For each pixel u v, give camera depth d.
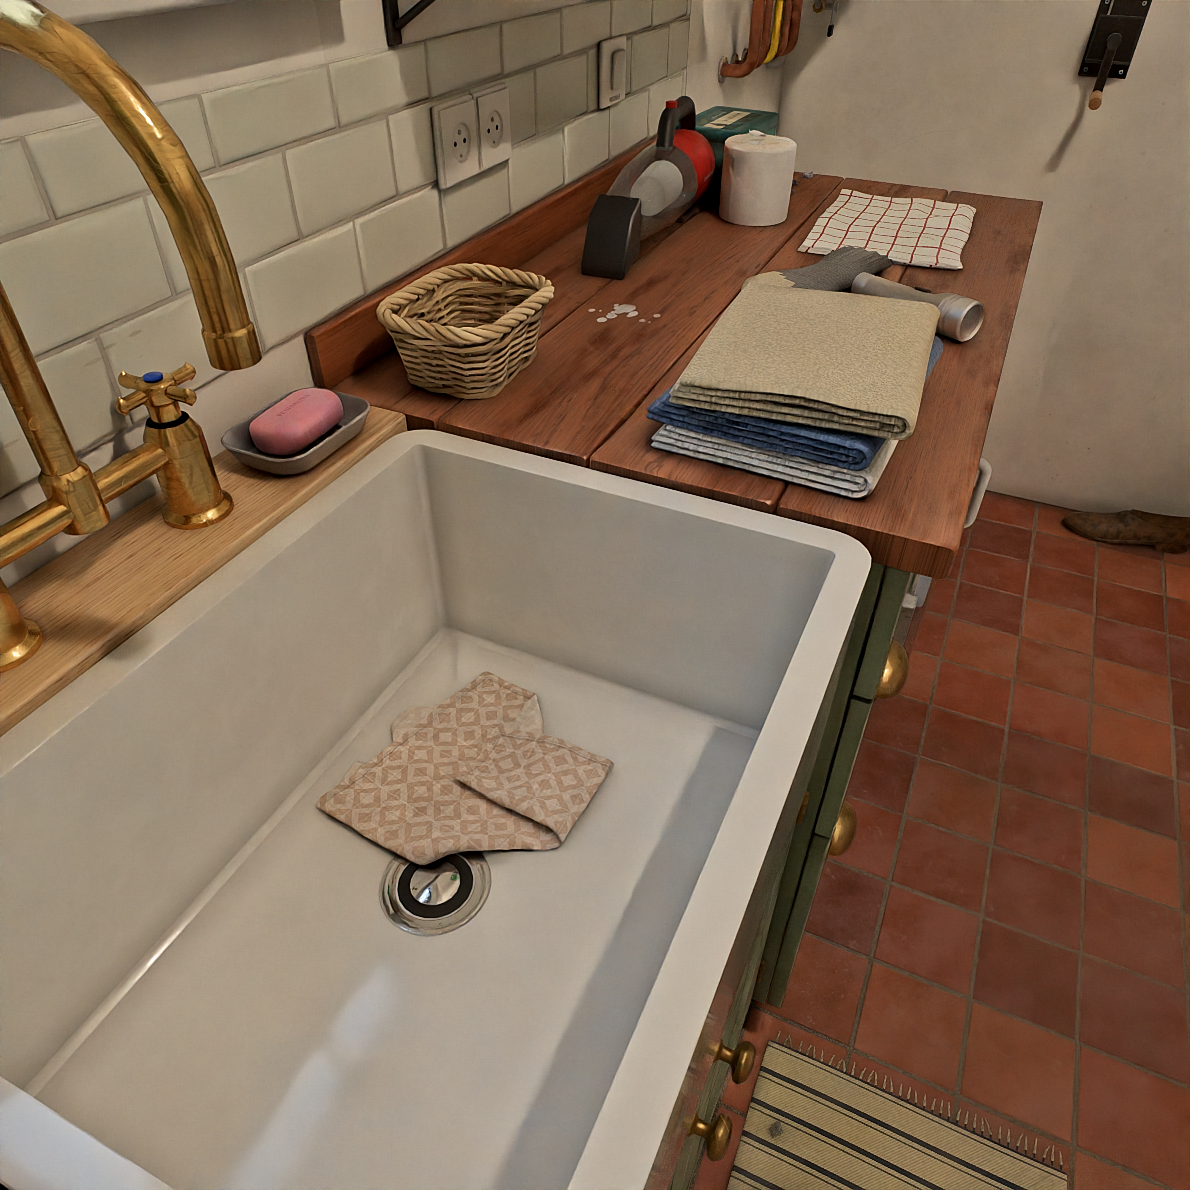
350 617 0.789
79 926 0.595
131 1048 0.615
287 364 0.827
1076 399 2.175
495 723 0.847
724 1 1.577
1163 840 1.541
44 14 0.373
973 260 1.175
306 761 0.786
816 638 0.608
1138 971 1.357
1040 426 2.250
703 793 0.788
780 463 0.740
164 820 0.643
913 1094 1.218
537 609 0.873
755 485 0.740
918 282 1.110
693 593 0.774
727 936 0.437
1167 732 1.736
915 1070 1.243
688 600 0.781
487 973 0.658
